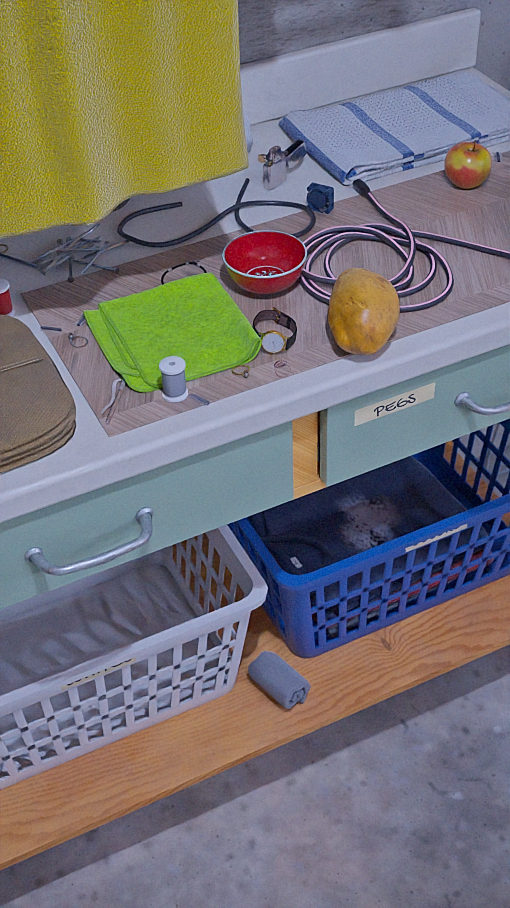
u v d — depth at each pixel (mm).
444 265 1433
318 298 1401
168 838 1891
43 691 1560
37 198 1185
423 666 1857
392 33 1751
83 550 1298
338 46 1723
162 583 1997
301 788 1949
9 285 1456
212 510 1353
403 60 1787
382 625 1903
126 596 1978
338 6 1706
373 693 1822
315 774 1967
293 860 1856
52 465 1214
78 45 1103
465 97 1739
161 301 1402
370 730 2027
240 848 1874
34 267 1484
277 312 1371
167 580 2001
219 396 1281
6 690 1845
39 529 1249
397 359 1325
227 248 1416
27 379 1267
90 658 1885
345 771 1969
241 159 1267
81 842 1891
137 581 2002
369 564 1742
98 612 1955
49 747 1766
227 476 1330
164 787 1714
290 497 1401
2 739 1621
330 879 1830
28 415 1223
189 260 1478
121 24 1120
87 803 1699
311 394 1293
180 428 1249
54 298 1427
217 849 1874
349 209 1553
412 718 2042
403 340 1348
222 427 1262
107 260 1490
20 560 1264
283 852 1866
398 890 1813
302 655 1866
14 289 1450
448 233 1503
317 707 1807
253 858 1860
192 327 1362
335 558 1959
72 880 1844
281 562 1961
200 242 1507
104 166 1194
